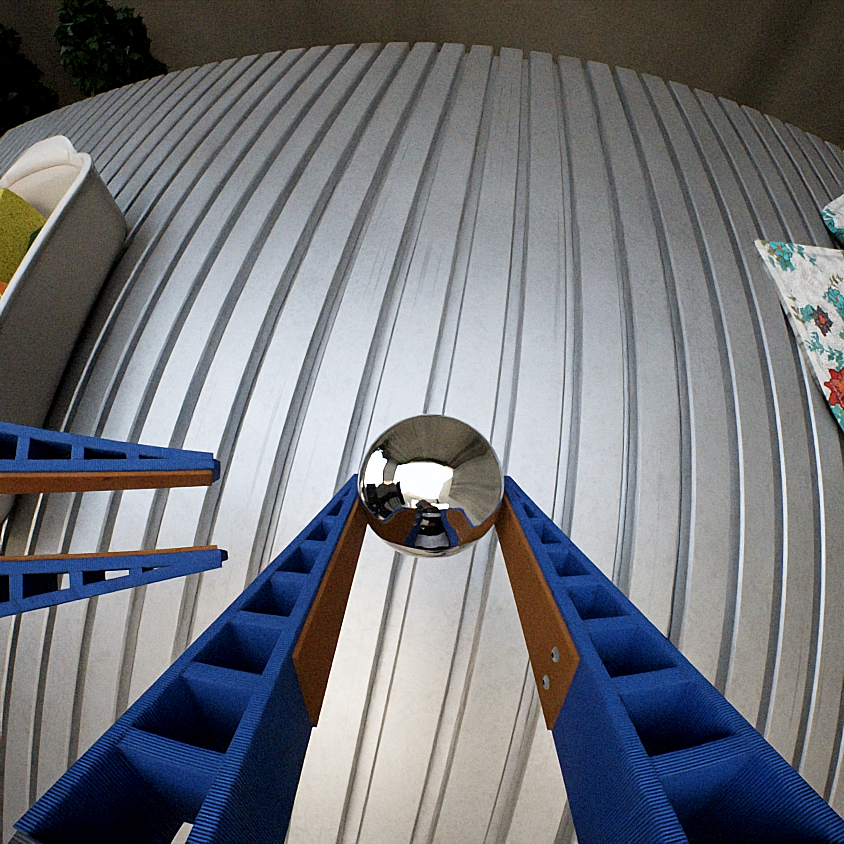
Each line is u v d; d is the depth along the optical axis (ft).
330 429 0.616
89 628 0.537
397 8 1.985
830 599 0.457
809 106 1.643
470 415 0.611
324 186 0.811
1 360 0.498
